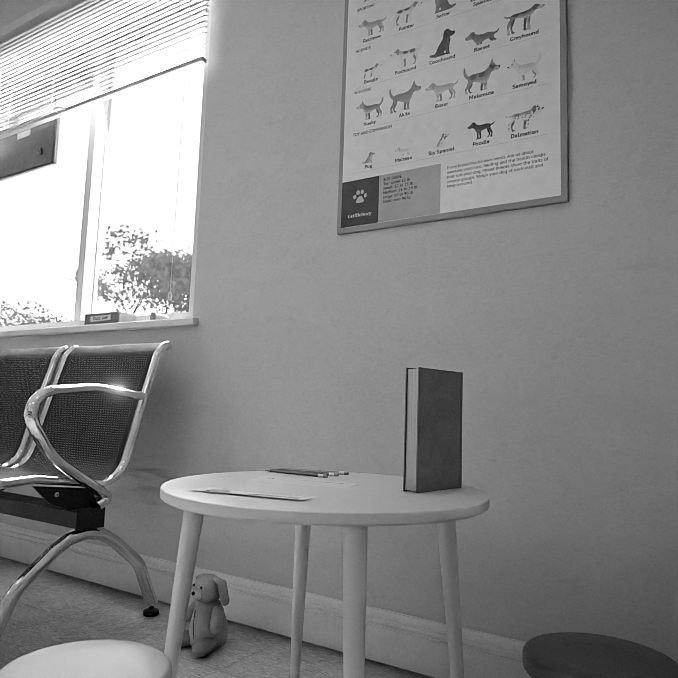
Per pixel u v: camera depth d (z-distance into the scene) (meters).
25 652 1.557
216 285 2.036
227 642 1.667
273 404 1.854
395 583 1.580
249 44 2.080
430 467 1.212
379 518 0.932
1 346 2.682
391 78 1.741
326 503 1.010
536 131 1.499
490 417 1.497
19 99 2.747
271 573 1.789
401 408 1.627
